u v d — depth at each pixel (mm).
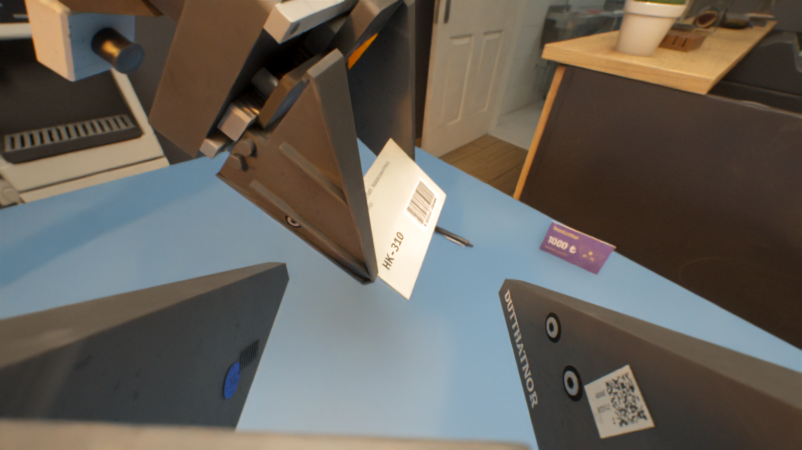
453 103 2152
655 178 564
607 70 546
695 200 536
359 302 396
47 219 482
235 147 114
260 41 85
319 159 109
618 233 650
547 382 90
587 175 647
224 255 445
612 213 642
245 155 116
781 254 487
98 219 488
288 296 397
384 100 181
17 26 667
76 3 125
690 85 479
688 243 569
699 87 473
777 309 517
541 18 2759
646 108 532
